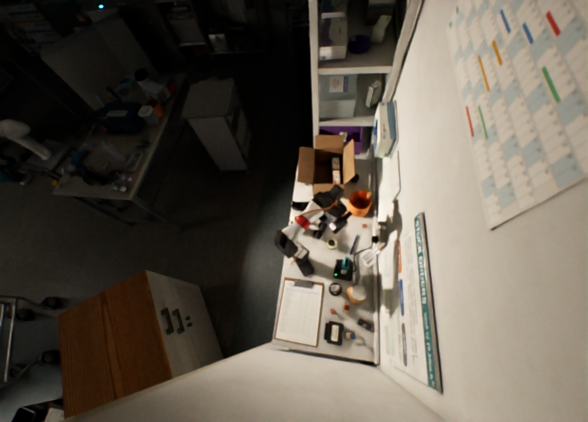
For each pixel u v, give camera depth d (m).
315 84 1.164
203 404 0.399
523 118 0.352
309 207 0.950
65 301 2.391
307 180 1.379
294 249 0.965
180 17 3.282
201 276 2.322
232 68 3.653
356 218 1.414
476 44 0.487
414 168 0.802
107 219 2.752
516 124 0.364
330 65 1.093
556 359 0.278
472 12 0.512
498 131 0.402
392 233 1.011
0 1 3.416
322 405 0.479
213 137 2.230
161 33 3.472
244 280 2.252
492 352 0.381
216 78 2.165
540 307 0.303
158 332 1.394
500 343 0.366
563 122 0.289
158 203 2.756
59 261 2.596
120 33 3.194
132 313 1.460
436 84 0.674
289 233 0.931
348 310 1.210
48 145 2.179
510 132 0.375
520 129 0.356
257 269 2.281
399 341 0.783
